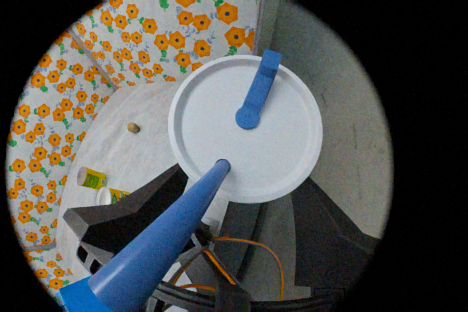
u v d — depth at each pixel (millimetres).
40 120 236
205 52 332
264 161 58
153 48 335
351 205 178
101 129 503
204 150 67
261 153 59
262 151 58
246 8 135
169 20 211
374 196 104
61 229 371
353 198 176
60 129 361
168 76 490
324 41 203
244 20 175
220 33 242
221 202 319
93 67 387
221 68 60
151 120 447
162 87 513
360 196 151
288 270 344
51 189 361
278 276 383
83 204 387
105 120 521
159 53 360
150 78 517
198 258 157
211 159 66
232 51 300
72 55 234
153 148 402
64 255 322
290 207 553
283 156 55
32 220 229
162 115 445
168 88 501
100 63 394
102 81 495
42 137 271
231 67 59
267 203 911
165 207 68
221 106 63
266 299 348
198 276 144
